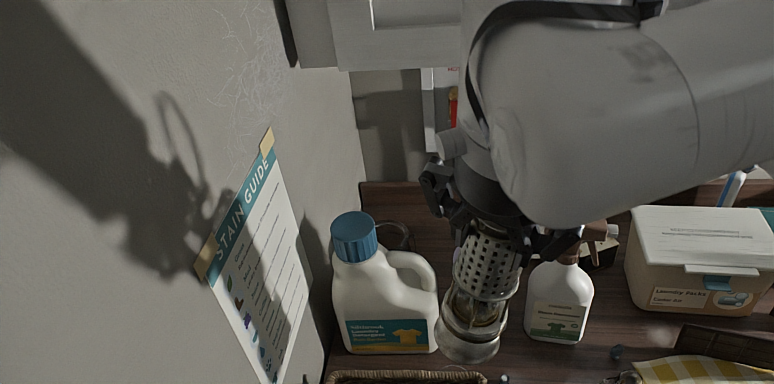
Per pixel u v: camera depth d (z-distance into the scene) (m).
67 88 0.304
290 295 0.688
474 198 0.346
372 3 0.623
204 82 0.465
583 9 0.201
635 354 0.801
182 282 0.427
